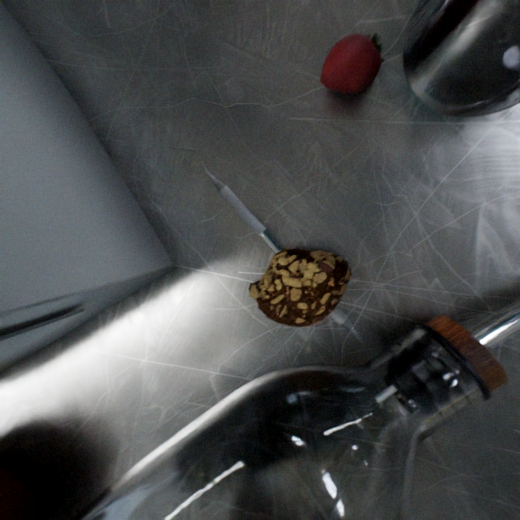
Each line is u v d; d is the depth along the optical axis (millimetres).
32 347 191
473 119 155
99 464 218
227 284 188
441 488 176
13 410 226
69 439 220
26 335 126
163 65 182
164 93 184
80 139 177
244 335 189
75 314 139
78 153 169
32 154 141
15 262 108
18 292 104
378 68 147
